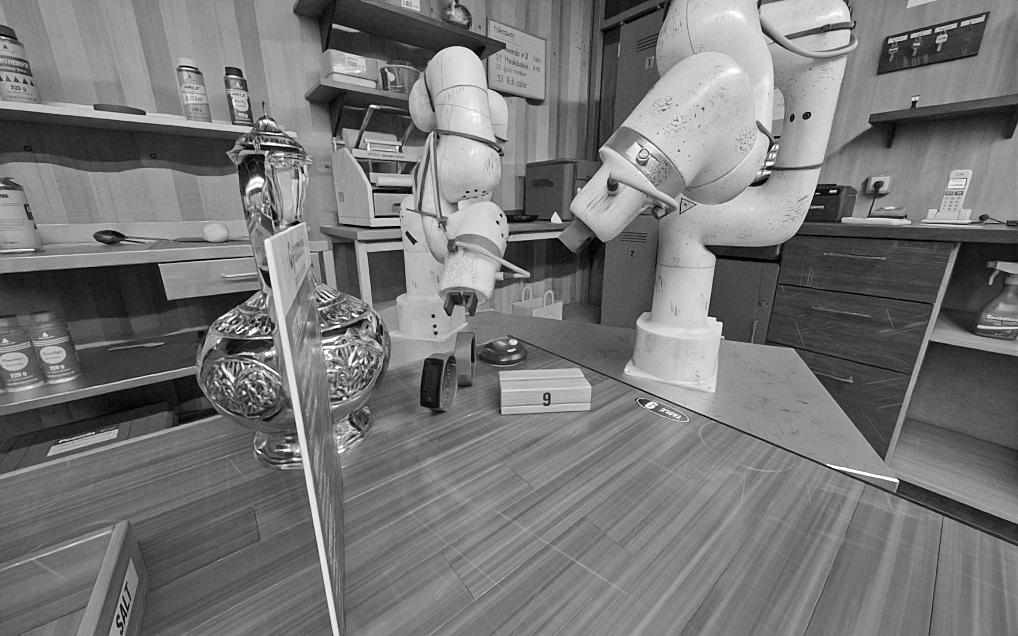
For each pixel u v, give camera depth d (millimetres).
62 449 1092
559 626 201
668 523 266
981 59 1266
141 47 1207
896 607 210
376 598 216
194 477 313
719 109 273
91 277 1247
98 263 934
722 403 502
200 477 312
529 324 840
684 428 380
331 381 293
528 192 2149
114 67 1182
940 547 247
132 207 1288
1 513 276
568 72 2404
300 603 213
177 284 1040
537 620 204
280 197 296
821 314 1307
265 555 242
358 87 1391
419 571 232
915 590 220
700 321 550
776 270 1389
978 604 212
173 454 342
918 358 1155
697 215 506
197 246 1058
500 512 276
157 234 1303
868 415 1255
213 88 1348
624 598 215
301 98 1516
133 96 1218
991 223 1230
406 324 743
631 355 664
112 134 1225
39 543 251
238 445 354
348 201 1481
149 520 270
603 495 292
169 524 266
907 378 1167
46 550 193
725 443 356
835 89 403
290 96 1507
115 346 1268
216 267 1086
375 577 228
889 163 1473
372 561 238
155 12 1229
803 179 439
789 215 459
